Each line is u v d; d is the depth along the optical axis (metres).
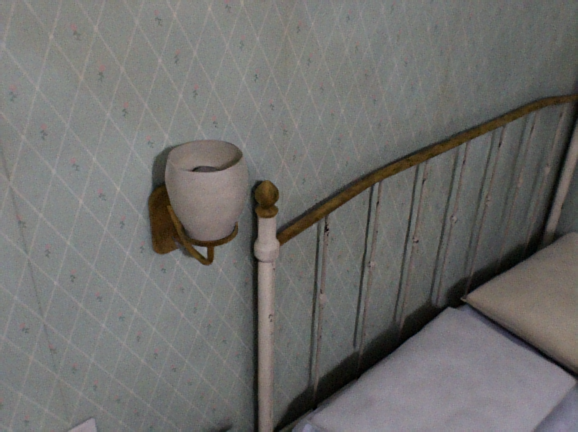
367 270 1.665
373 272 1.691
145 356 1.235
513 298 1.811
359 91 1.331
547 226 2.315
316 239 1.452
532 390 1.504
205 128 1.093
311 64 1.201
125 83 0.952
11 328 1.001
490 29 1.571
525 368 1.562
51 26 0.842
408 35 1.362
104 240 1.050
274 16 1.091
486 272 2.221
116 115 0.965
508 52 1.678
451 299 2.115
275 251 1.248
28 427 1.111
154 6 0.931
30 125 0.881
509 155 1.947
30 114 0.874
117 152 0.994
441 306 2.084
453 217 1.756
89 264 1.050
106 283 1.091
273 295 1.320
